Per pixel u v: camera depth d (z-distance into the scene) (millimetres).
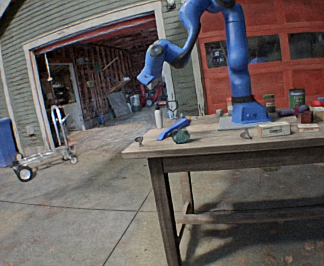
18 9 3730
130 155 1068
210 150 963
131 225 1864
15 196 2748
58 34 3636
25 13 3720
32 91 4101
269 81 3162
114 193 2499
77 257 1533
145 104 10294
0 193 2906
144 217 1956
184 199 1763
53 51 5665
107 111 8430
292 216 1285
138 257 1476
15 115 4416
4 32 3957
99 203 2317
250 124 1154
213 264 1308
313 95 3034
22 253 1603
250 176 2362
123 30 5137
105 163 3561
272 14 2878
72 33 3588
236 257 1324
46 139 4316
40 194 2724
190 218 1490
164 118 6722
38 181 3193
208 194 2165
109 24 3471
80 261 1488
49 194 2692
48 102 5394
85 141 5383
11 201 2606
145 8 3171
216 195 2120
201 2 1032
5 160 4177
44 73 5278
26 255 1577
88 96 7157
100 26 3483
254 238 1456
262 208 1772
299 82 3044
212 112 3502
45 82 5309
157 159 1092
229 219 1401
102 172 3193
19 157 4485
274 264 1193
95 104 7385
